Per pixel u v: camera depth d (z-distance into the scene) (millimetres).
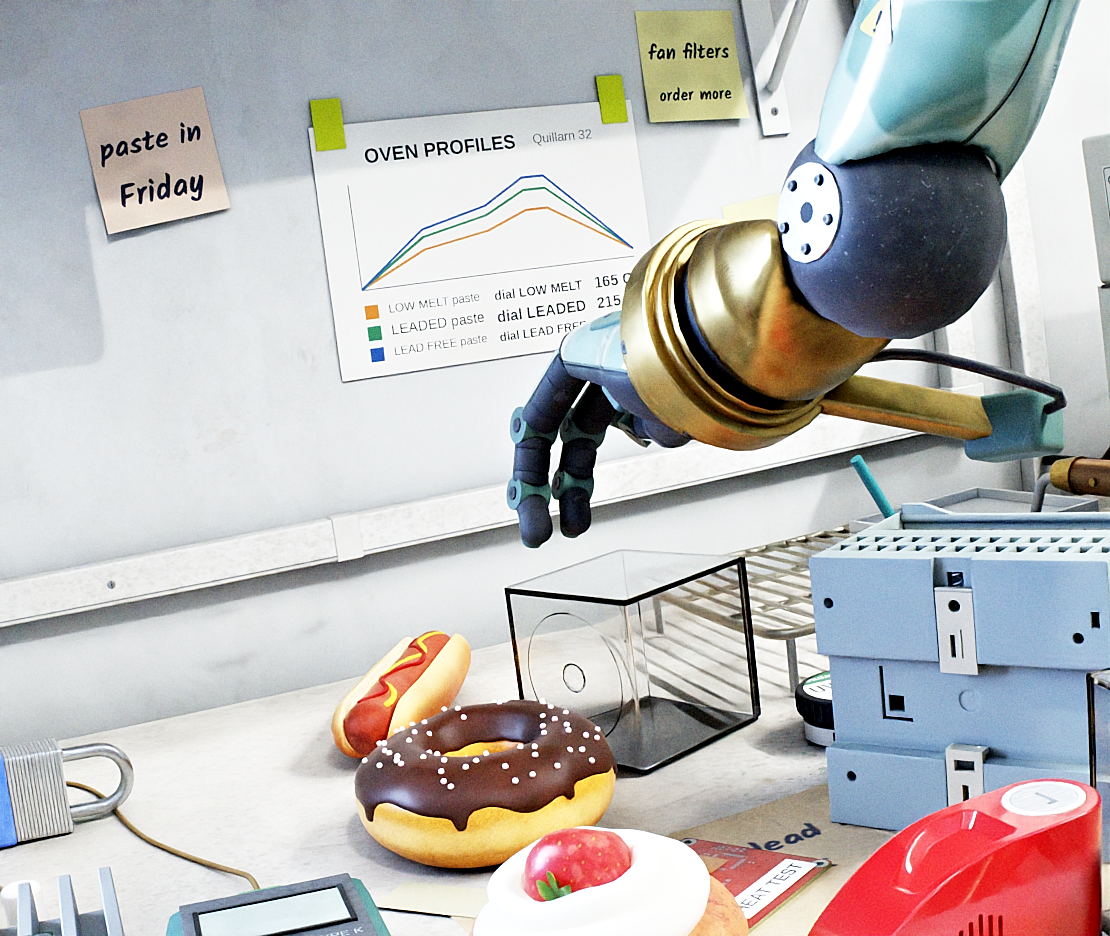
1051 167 974
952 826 339
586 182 874
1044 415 370
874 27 302
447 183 851
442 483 860
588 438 515
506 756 521
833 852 474
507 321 864
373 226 840
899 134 303
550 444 516
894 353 374
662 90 886
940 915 314
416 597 858
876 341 357
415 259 848
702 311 363
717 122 899
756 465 897
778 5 908
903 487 947
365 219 839
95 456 806
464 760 525
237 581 830
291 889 463
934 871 325
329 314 838
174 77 808
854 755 488
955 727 464
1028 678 441
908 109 298
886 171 308
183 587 805
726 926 334
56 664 805
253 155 822
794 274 334
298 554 822
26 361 794
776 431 381
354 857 554
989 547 454
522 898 341
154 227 809
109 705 814
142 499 814
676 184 892
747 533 916
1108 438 997
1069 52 976
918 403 385
